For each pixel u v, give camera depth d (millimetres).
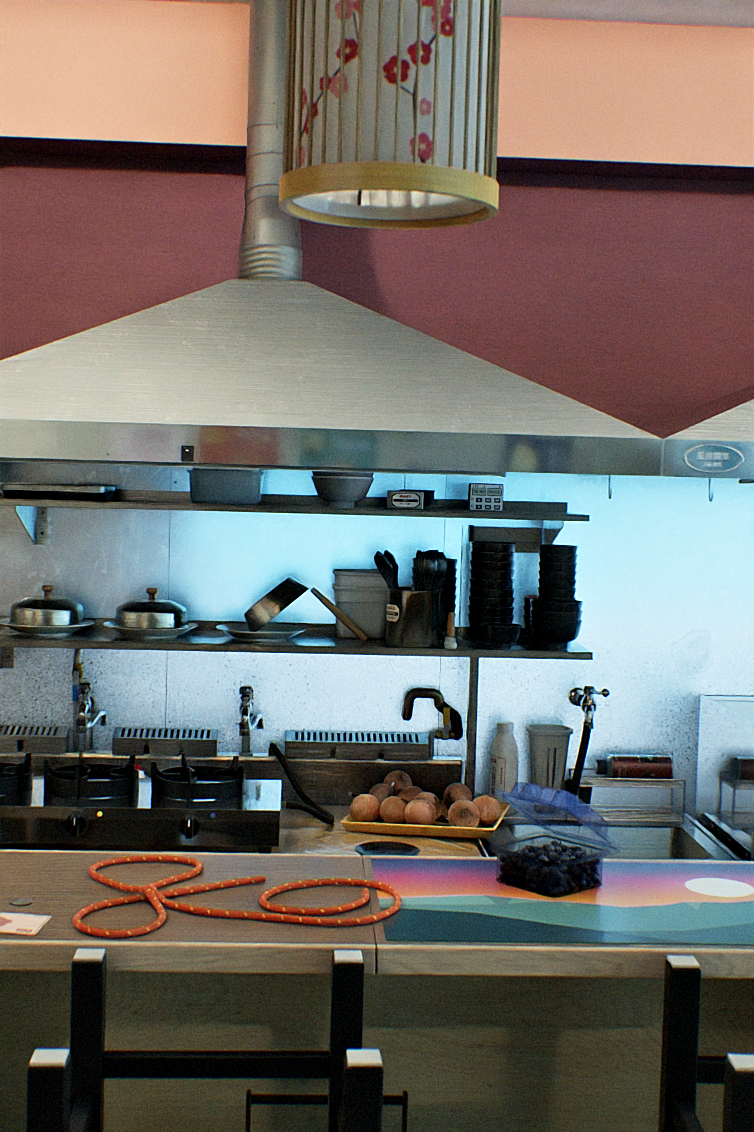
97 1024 1563
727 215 3785
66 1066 1286
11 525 3731
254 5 3422
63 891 1803
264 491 3760
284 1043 1890
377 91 1305
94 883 1842
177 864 1944
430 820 3424
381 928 1691
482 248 3757
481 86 1345
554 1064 1911
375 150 1308
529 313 3772
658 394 3801
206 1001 1882
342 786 3748
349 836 3415
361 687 3801
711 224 3784
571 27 3571
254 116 3428
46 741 3696
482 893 1846
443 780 3760
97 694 3766
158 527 3751
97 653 3760
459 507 3785
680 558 3826
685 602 3833
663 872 1972
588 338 3784
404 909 1767
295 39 1363
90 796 3236
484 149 1363
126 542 3749
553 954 1635
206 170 3709
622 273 3779
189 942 1620
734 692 3853
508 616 3675
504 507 3791
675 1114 1585
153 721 3778
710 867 2005
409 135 1317
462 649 3509
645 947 1649
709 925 1738
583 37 3574
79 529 3741
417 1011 1897
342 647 3493
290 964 1620
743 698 3844
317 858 1995
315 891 1835
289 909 1734
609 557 3816
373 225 1508
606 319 3783
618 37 3578
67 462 3063
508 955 1632
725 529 3828
